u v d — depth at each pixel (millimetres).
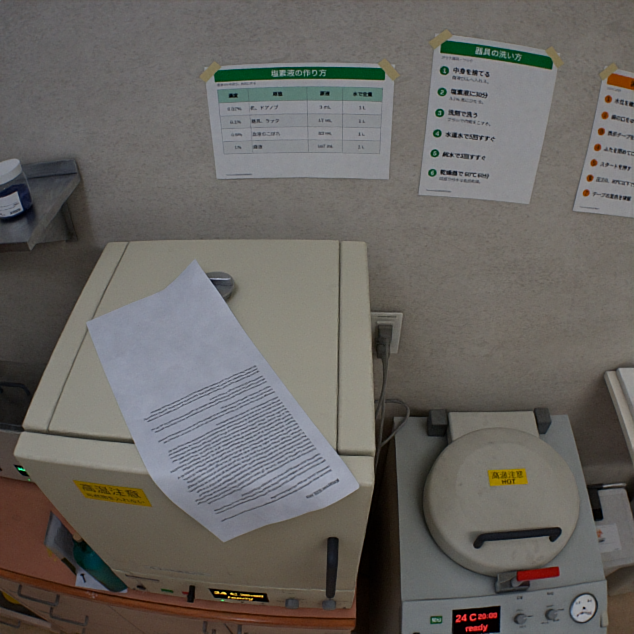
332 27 703
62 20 675
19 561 1001
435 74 746
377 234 973
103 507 665
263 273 827
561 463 1101
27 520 1080
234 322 745
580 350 1167
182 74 761
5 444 1016
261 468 583
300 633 1100
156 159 873
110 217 961
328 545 672
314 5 678
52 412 636
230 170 887
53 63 730
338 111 804
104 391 661
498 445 1135
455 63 730
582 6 626
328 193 916
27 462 595
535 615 912
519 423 1198
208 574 830
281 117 815
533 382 1253
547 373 1228
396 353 1178
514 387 1268
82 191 918
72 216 959
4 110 785
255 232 981
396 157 859
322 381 674
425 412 1348
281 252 864
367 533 1898
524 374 1233
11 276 1072
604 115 756
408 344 1174
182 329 740
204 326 743
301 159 869
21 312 1152
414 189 901
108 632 1385
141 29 701
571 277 1015
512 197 893
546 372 1225
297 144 850
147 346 717
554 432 1237
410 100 783
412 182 891
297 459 592
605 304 1060
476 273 1025
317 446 604
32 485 1151
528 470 1082
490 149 832
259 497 582
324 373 683
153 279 821
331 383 671
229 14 689
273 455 596
